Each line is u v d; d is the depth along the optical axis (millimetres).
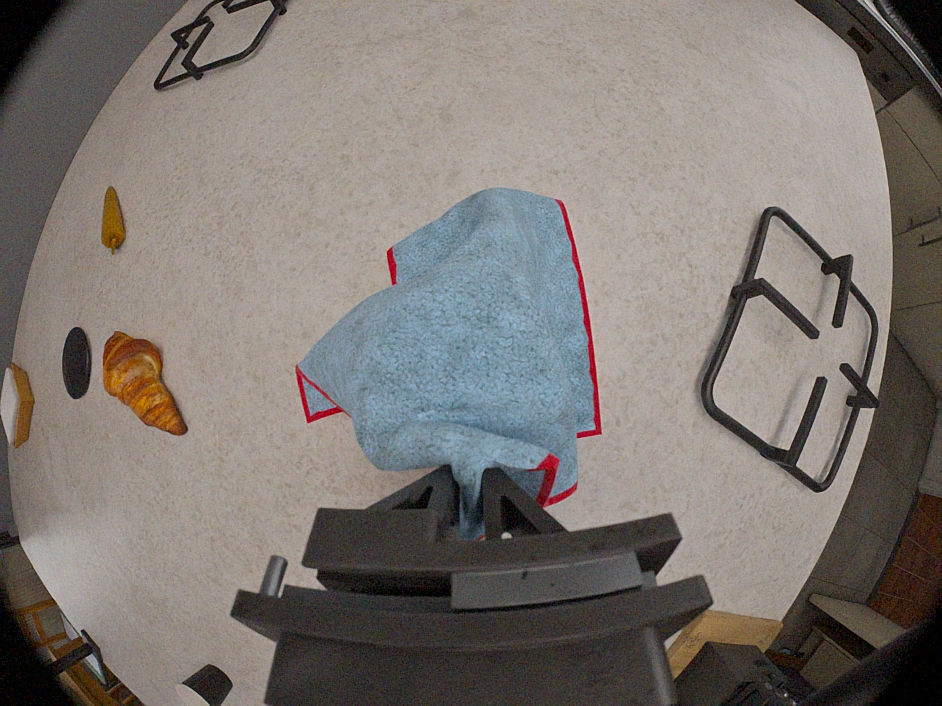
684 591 52
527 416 144
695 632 219
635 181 264
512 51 279
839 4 233
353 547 70
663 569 241
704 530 242
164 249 282
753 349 250
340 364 187
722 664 182
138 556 262
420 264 257
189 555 259
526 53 278
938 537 821
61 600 263
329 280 270
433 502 94
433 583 71
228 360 270
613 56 275
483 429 142
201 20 268
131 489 267
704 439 248
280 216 276
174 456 267
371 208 272
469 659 50
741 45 272
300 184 277
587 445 252
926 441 920
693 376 252
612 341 257
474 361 152
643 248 260
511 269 163
